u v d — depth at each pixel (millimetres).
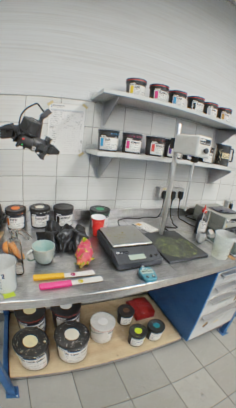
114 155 1026
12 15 760
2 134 726
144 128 1282
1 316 1383
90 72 1044
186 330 1236
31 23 819
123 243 930
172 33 1093
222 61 1292
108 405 903
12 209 1060
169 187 1104
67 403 886
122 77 1114
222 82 1359
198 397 938
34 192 1181
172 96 1131
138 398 958
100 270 831
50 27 865
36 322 1115
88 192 1303
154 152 1173
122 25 983
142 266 863
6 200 1134
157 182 1459
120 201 1406
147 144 1185
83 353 1029
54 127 1090
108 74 1081
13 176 1105
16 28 804
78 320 1286
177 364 1207
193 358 1251
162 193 1429
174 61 1177
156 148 1163
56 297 648
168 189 1110
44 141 755
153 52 1111
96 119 1158
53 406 851
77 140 1162
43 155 742
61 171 1196
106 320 1221
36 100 1003
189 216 1632
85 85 1064
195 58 1215
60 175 1203
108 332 1163
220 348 1321
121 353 1133
